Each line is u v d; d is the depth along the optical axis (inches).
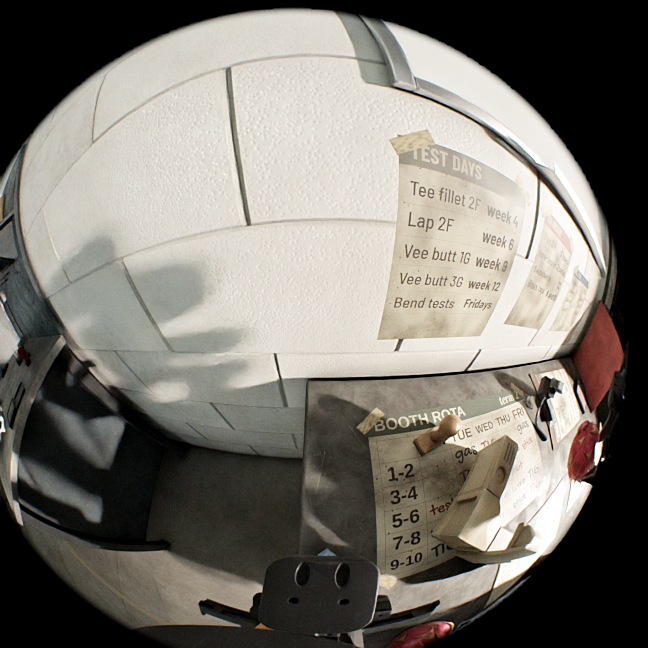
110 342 13.90
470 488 6.09
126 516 16.49
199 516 26.92
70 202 4.77
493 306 8.62
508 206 4.34
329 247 7.95
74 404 14.67
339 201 6.52
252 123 4.31
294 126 4.43
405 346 11.87
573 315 6.09
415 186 5.44
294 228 7.46
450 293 8.64
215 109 3.64
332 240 7.71
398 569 4.56
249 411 20.13
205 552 21.20
